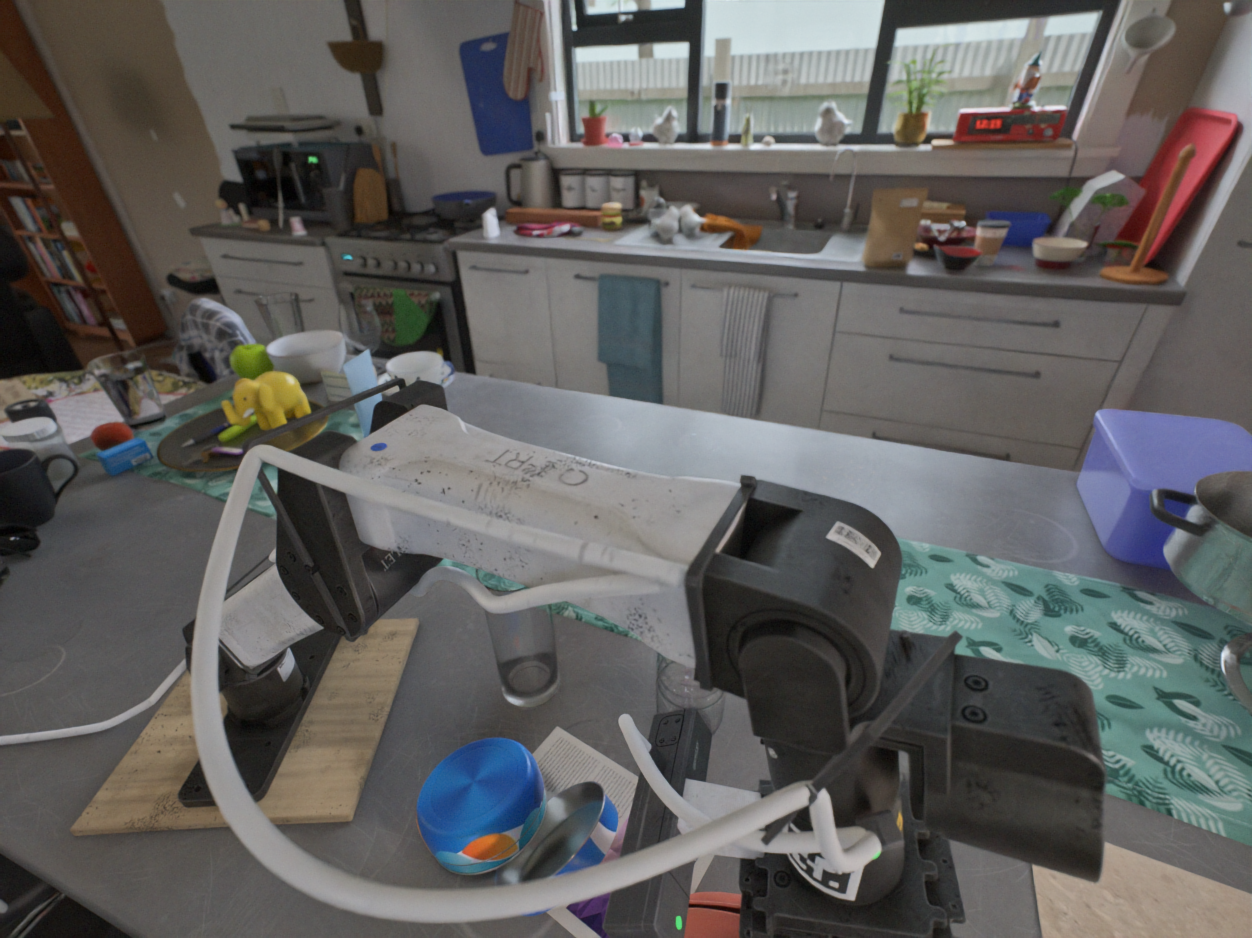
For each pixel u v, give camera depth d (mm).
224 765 189
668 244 2147
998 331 1759
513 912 179
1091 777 205
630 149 2436
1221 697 600
